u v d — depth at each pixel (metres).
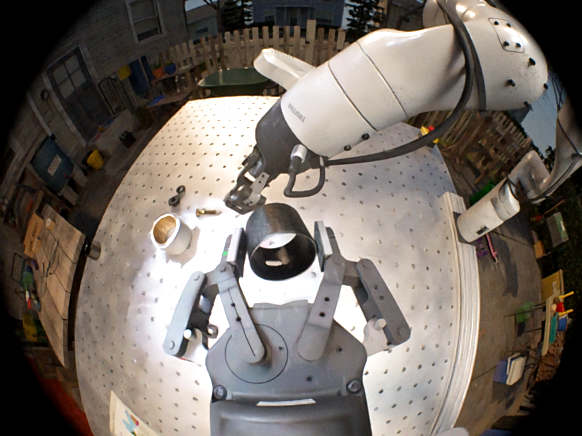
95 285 0.301
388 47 0.057
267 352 0.070
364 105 0.090
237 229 0.138
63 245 0.358
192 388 0.236
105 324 0.258
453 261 0.380
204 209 0.433
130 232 0.388
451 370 0.235
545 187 0.088
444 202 0.465
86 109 1.189
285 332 0.079
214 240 0.392
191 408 0.208
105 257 0.345
